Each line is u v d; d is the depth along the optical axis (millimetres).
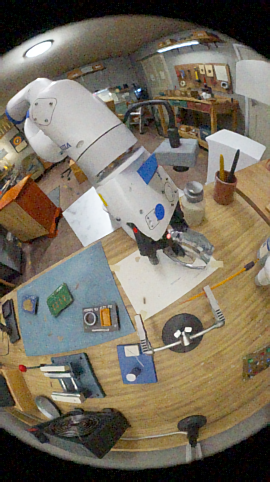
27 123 147
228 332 202
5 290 1551
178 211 222
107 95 2354
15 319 341
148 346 170
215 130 1256
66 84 69
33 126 159
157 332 248
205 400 130
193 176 1536
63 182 2421
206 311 240
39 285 383
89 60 1098
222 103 895
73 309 316
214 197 348
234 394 110
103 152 121
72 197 2016
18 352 278
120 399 177
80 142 114
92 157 124
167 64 1066
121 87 2239
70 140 111
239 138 815
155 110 2803
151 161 125
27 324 324
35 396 179
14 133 2055
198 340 206
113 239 388
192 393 152
